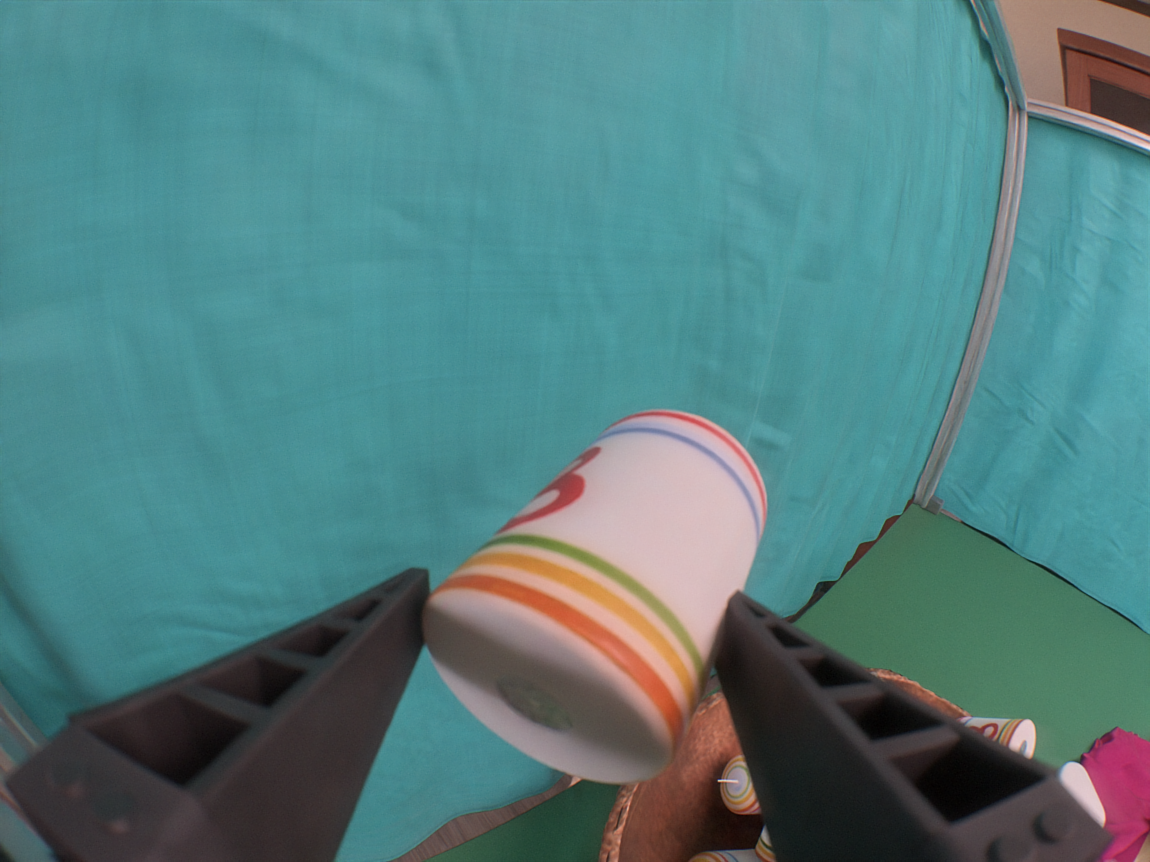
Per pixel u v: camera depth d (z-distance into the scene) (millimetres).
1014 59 400
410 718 227
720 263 227
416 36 114
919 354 506
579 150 155
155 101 75
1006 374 715
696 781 307
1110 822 163
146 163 81
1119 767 225
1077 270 556
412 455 173
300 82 97
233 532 130
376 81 113
